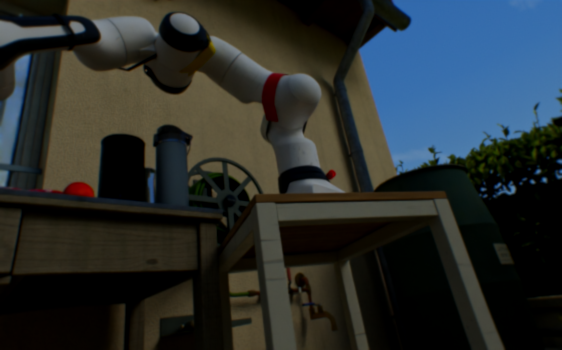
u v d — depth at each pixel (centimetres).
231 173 166.8
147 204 74.1
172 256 75.6
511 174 225.3
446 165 170.7
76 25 71.2
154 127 150.7
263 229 56.3
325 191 83.1
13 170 118.4
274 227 57.1
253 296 141.9
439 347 147.9
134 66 86.5
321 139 226.8
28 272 59.3
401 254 165.1
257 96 92.5
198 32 84.1
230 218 129.4
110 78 147.3
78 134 129.3
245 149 179.4
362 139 260.4
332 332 166.1
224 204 131.6
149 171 99.9
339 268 104.1
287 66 236.6
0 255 57.0
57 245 63.4
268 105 92.2
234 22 218.7
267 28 240.0
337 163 227.0
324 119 238.9
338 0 272.0
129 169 83.1
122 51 81.4
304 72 247.4
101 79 144.5
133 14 169.6
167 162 89.9
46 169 117.9
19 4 156.8
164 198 86.0
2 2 153.7
